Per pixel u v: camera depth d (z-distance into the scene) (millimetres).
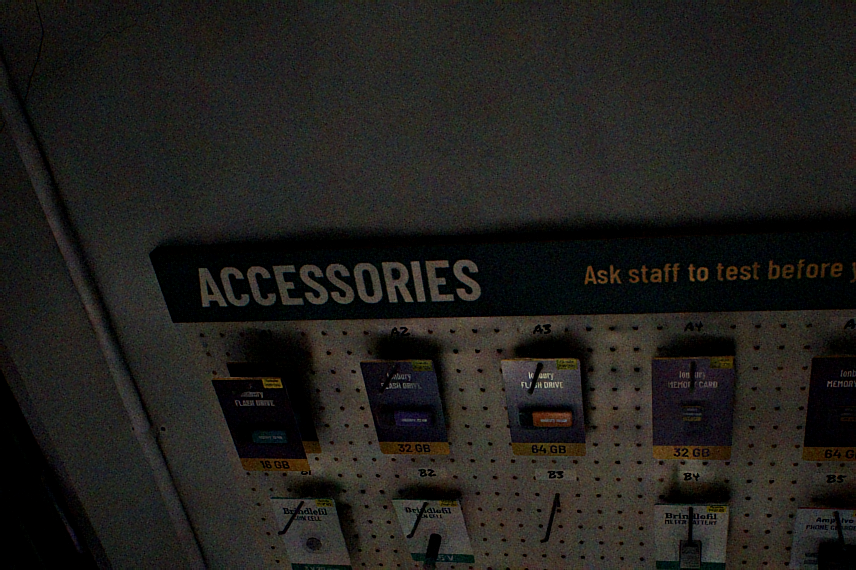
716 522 1113
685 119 884
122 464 1274
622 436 1087
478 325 1030
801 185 903
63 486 1318
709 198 925
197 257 1033
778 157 891
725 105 871
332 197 990
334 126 943
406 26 875
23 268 1109
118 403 1210
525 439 1079
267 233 1028
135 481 1289
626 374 1037
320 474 1199
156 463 1234
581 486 1141
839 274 925
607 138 906
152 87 951
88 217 1053
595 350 1025
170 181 1010
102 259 1083
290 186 990
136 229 1052
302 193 993
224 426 1177
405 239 995
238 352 1106
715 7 824
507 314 1012
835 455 1019
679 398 1008
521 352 1042
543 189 947
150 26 915
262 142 966
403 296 1020
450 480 1170
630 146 907
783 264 928
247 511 1260
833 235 902
